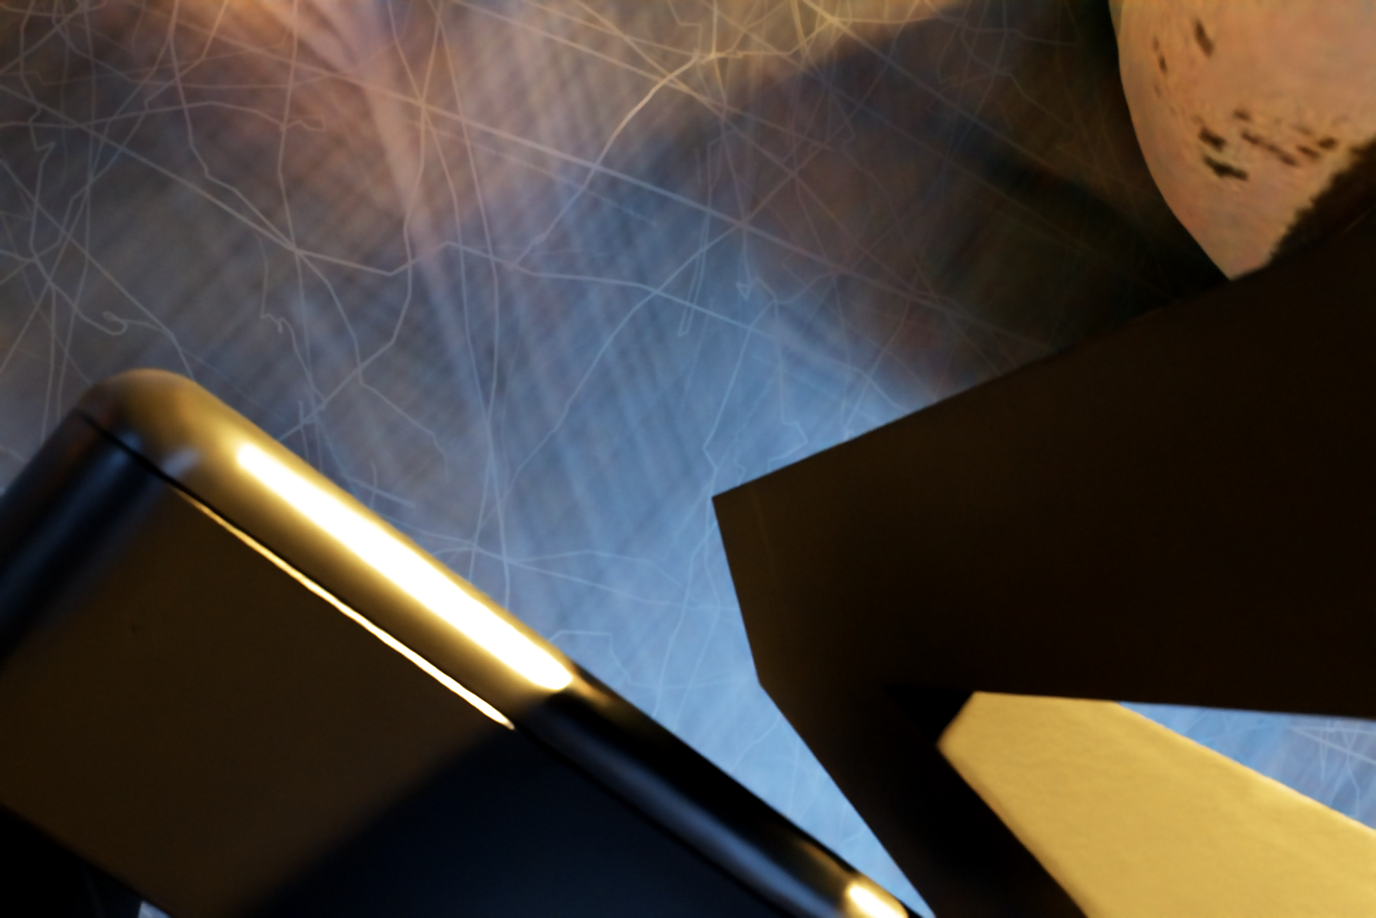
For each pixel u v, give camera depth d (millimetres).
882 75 159
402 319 142
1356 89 111
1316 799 184
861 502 53
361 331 140
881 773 60
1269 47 113
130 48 132
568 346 147
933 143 161
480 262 144
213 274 135
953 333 163
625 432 150
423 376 143
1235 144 120
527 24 145
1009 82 164
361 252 140
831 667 62
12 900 56
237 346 136
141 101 133
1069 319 168
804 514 60
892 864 163
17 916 56
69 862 62
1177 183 130
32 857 59
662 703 153
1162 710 175
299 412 139
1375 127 112
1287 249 125
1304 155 117
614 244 149
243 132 136
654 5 149
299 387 138
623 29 148
